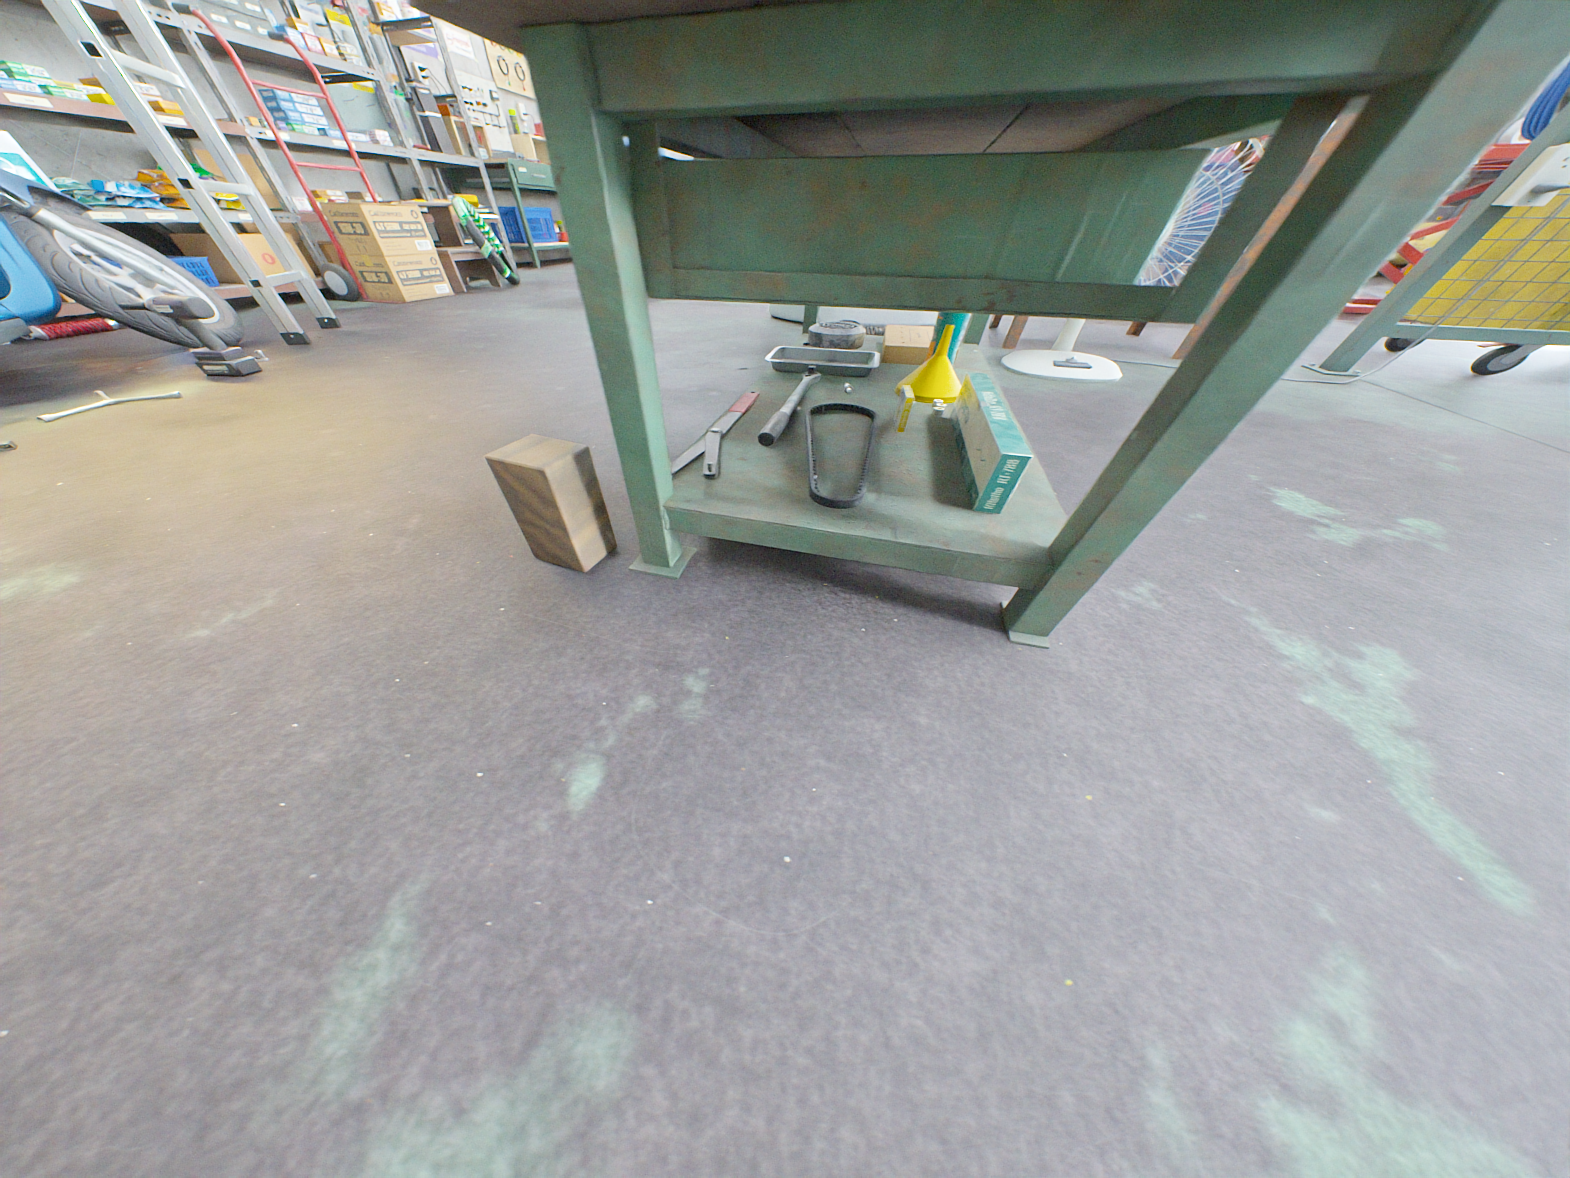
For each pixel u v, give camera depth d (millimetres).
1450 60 186
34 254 1156
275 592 541
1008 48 216
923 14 216
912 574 578
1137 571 587
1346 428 1009
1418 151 204
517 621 505
